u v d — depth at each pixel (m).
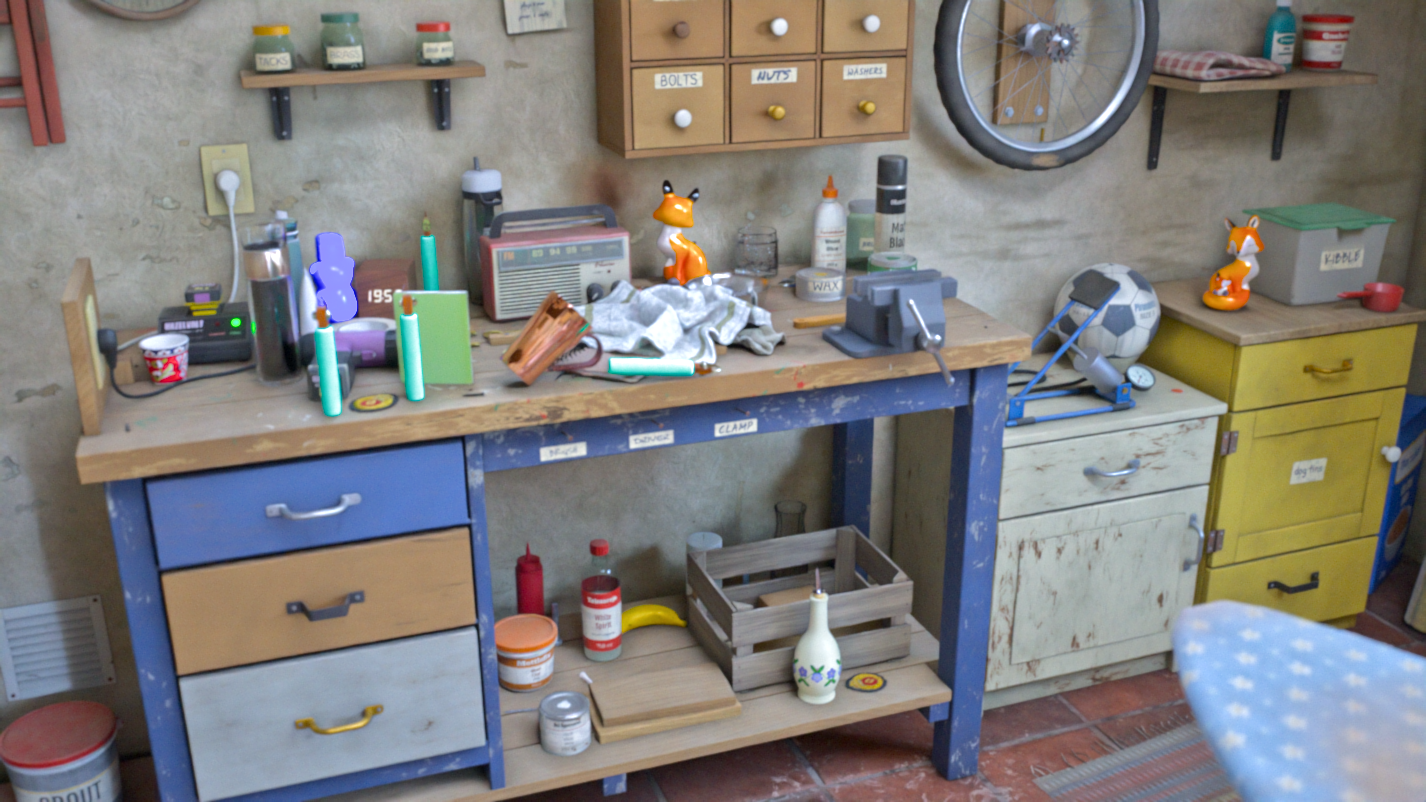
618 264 2.314
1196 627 1.304
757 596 2.676
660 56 2.253
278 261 1.925
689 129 2.313
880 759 2.574
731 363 2.071
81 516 2.346
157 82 2.163
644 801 2.456
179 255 2.262
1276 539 2.821
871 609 2.466
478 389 1.964
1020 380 2.773
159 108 2.176
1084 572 2.643
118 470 1.755
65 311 1.733
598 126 2.429
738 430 2.112
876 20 2.338
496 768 2.152
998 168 2.763
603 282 2.314
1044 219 2.843
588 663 2.531
